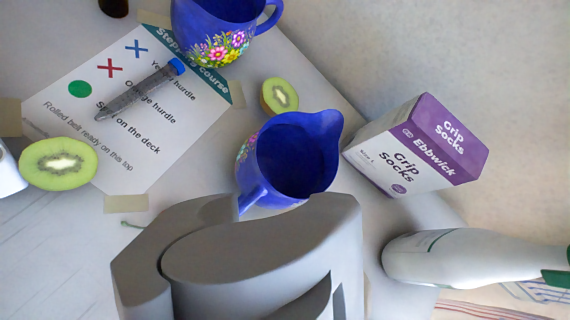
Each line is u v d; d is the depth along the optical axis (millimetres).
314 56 542
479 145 406
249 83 473
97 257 350
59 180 330
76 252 345
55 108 370
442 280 392
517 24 350
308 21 501
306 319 91
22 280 325
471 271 369
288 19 522
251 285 89
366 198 504
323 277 108
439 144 380
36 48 379
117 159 380
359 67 502
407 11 403
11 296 320
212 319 89
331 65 534
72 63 388
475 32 376
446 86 440
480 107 433
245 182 355
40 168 322
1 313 315
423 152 400
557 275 292
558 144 412
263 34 504
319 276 106
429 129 380
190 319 91
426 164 414
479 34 375
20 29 378
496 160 476
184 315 91
